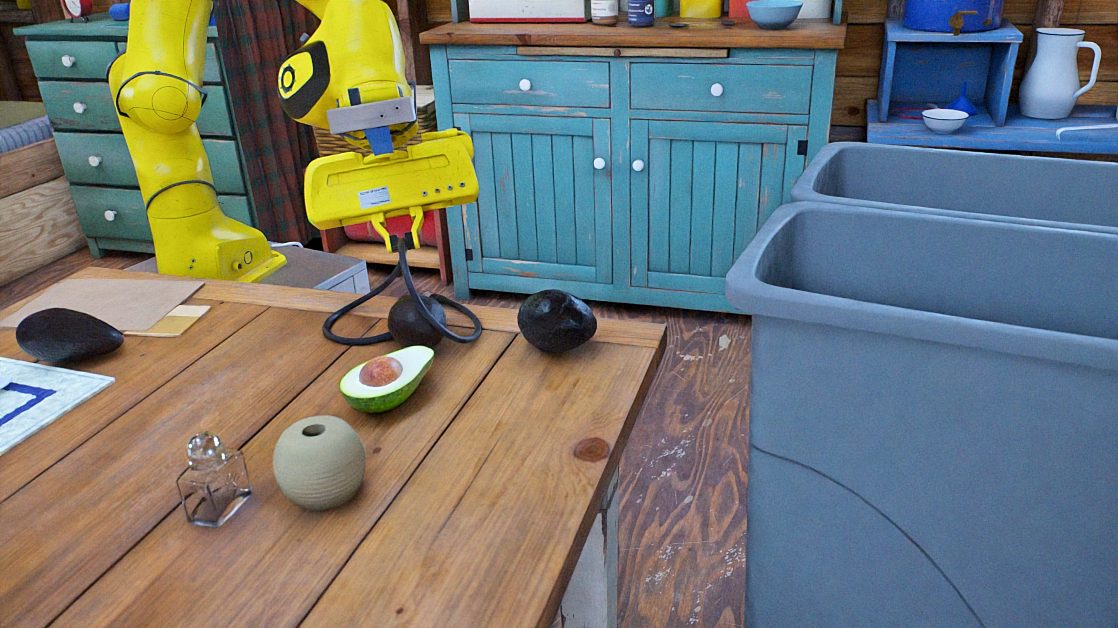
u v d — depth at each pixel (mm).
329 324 1053
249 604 645
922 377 787
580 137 2529
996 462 790
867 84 2816
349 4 1026
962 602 879
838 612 956
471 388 915
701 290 2623
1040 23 2502
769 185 2429
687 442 2107
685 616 1607
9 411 899
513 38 2430
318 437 724
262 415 881
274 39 2858
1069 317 942
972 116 2449
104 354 1015
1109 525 772
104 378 955
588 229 2651
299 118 1078
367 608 637
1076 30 2361
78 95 3008
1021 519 804
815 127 2319
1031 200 1170
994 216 961
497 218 2728
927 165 1207
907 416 810
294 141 3035
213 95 2847
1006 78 2287
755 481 941
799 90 2288
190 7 1289
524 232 2720
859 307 771
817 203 1020
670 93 2390
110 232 3243
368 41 1015
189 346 1025
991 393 764
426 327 953
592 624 1084
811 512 916
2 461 825
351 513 736
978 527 827
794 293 801
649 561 1741
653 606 1632
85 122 3051
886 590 914
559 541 695
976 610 868
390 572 670
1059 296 938
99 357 1009
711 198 2495
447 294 2937
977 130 2314
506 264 2782
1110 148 2154
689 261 2602
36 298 1157
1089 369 720
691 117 2404
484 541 698
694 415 2213
